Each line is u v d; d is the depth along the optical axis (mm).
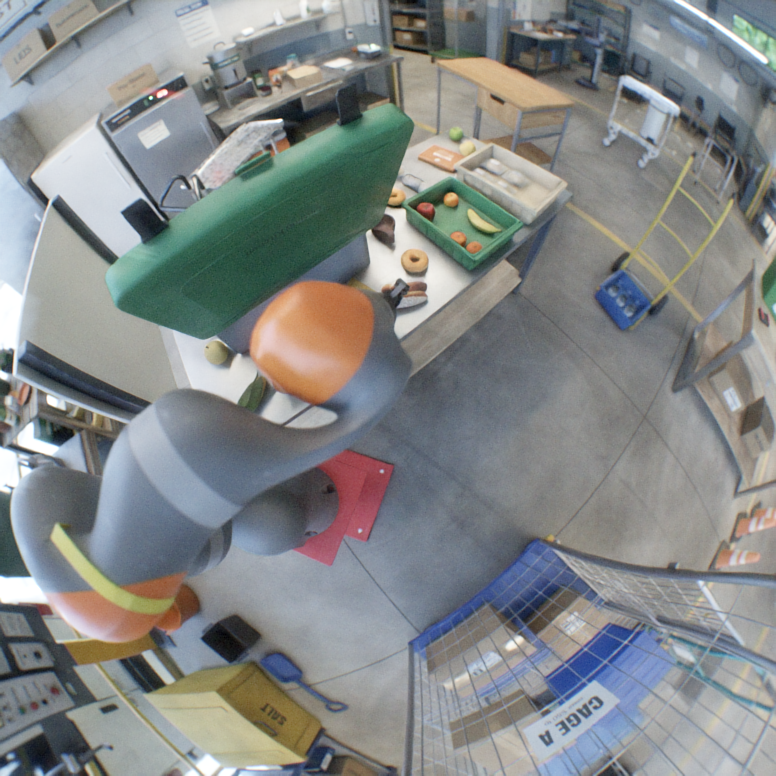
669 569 217
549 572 861
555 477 1247
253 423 252
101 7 1167
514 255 2032
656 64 2725
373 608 1070
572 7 3273
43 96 1366
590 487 1155
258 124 1913
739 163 1823
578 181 2342
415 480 1414
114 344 660
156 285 412
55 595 100
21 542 120
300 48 2444
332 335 261
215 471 207
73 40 1222
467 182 1220
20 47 797
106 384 499
